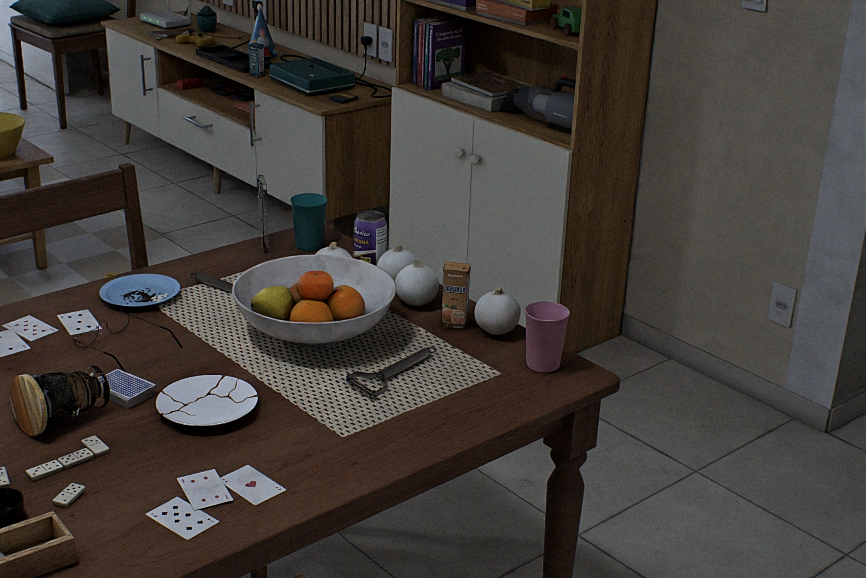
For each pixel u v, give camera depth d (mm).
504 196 3730
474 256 3911
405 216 4135
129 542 1656
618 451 3318
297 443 1893
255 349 2163
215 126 4776
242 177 4717
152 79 5072
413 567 2839
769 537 2988
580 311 3762
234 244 2588
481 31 4068
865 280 3283
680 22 3468
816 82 3186
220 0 5237
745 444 3371
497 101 3770
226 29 5211
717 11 3363
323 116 4211
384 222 2425
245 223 4706
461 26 3955
